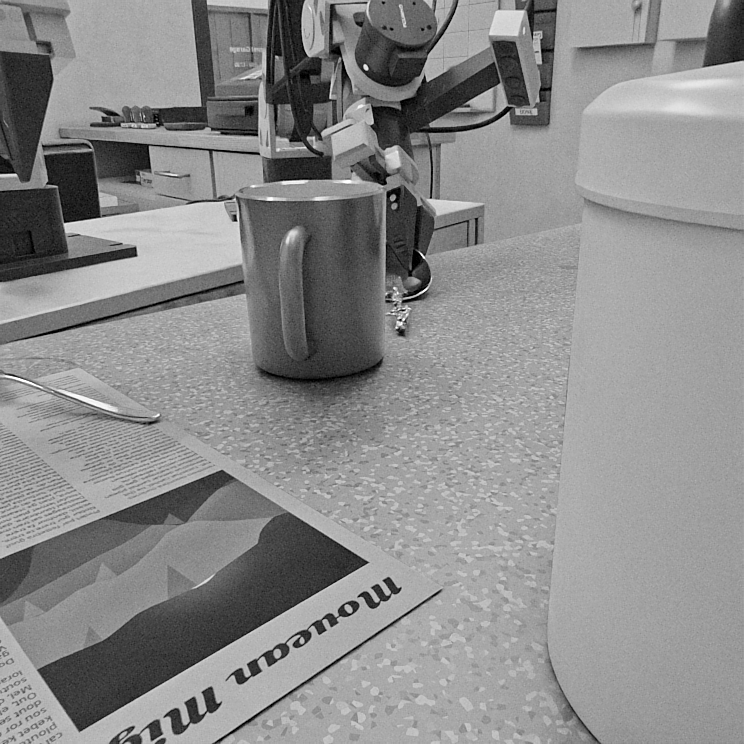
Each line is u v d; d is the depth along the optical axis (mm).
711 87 112
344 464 295
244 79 1941
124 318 551
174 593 219
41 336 464
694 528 130
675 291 122
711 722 139
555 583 181
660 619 141
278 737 170
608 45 2832
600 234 140
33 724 174
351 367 382
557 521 181
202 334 462
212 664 191
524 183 3383
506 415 337
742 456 120
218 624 205
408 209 562
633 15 2710
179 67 3058
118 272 604
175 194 2215
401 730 171
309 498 271
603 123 132
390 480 282
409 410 344
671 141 115
